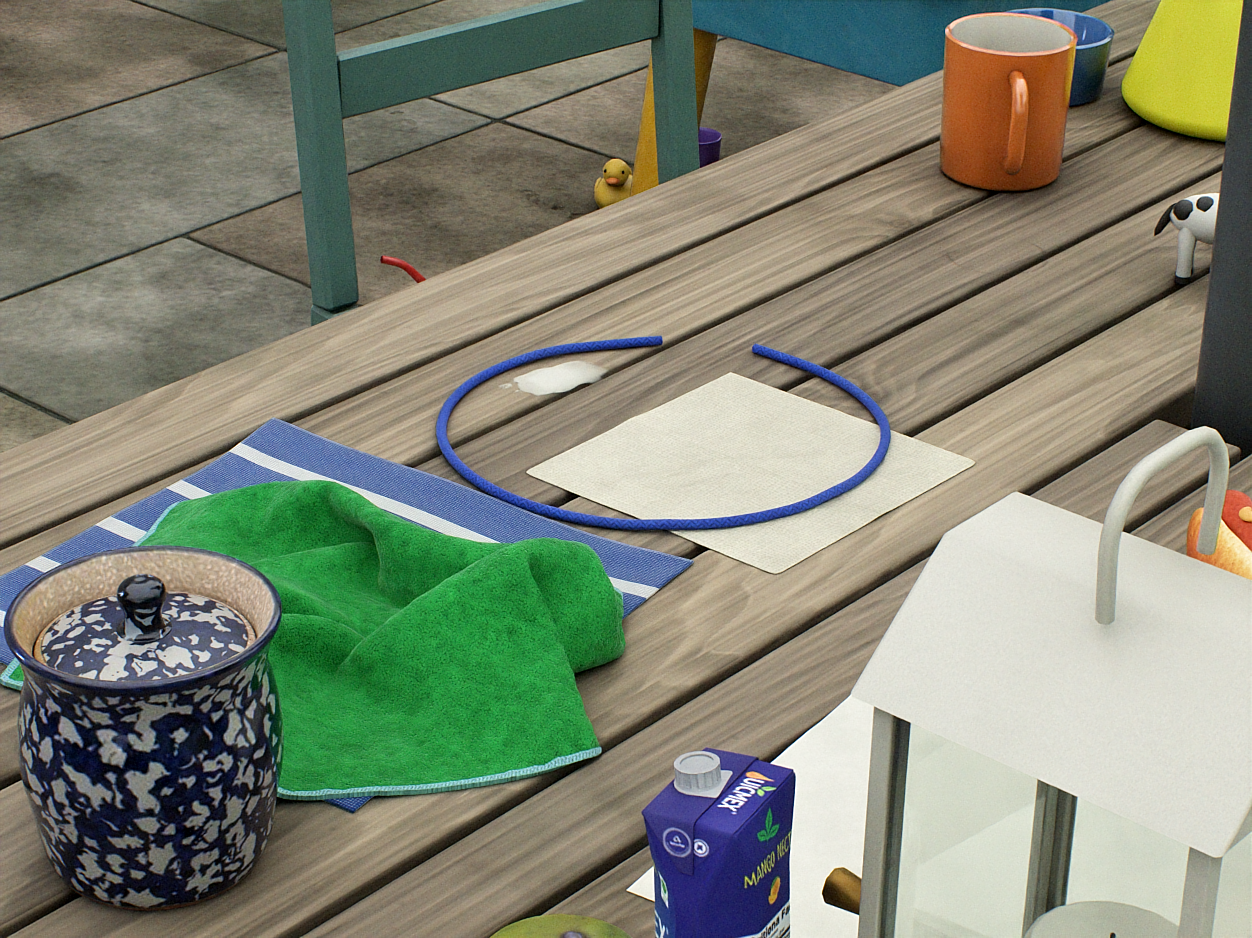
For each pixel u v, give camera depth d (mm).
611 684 1294
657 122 2569
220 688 1091
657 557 1398
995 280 1728
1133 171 1890
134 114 4090
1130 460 1508
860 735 1258
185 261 3613
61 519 1430
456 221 3753
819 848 1180
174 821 1102
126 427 1518
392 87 2348
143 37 4397
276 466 1479
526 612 1268
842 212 1814
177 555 1161
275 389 1564
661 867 922
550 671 1255
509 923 1135
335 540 1379
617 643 1301
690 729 1261
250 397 1554
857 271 1729
